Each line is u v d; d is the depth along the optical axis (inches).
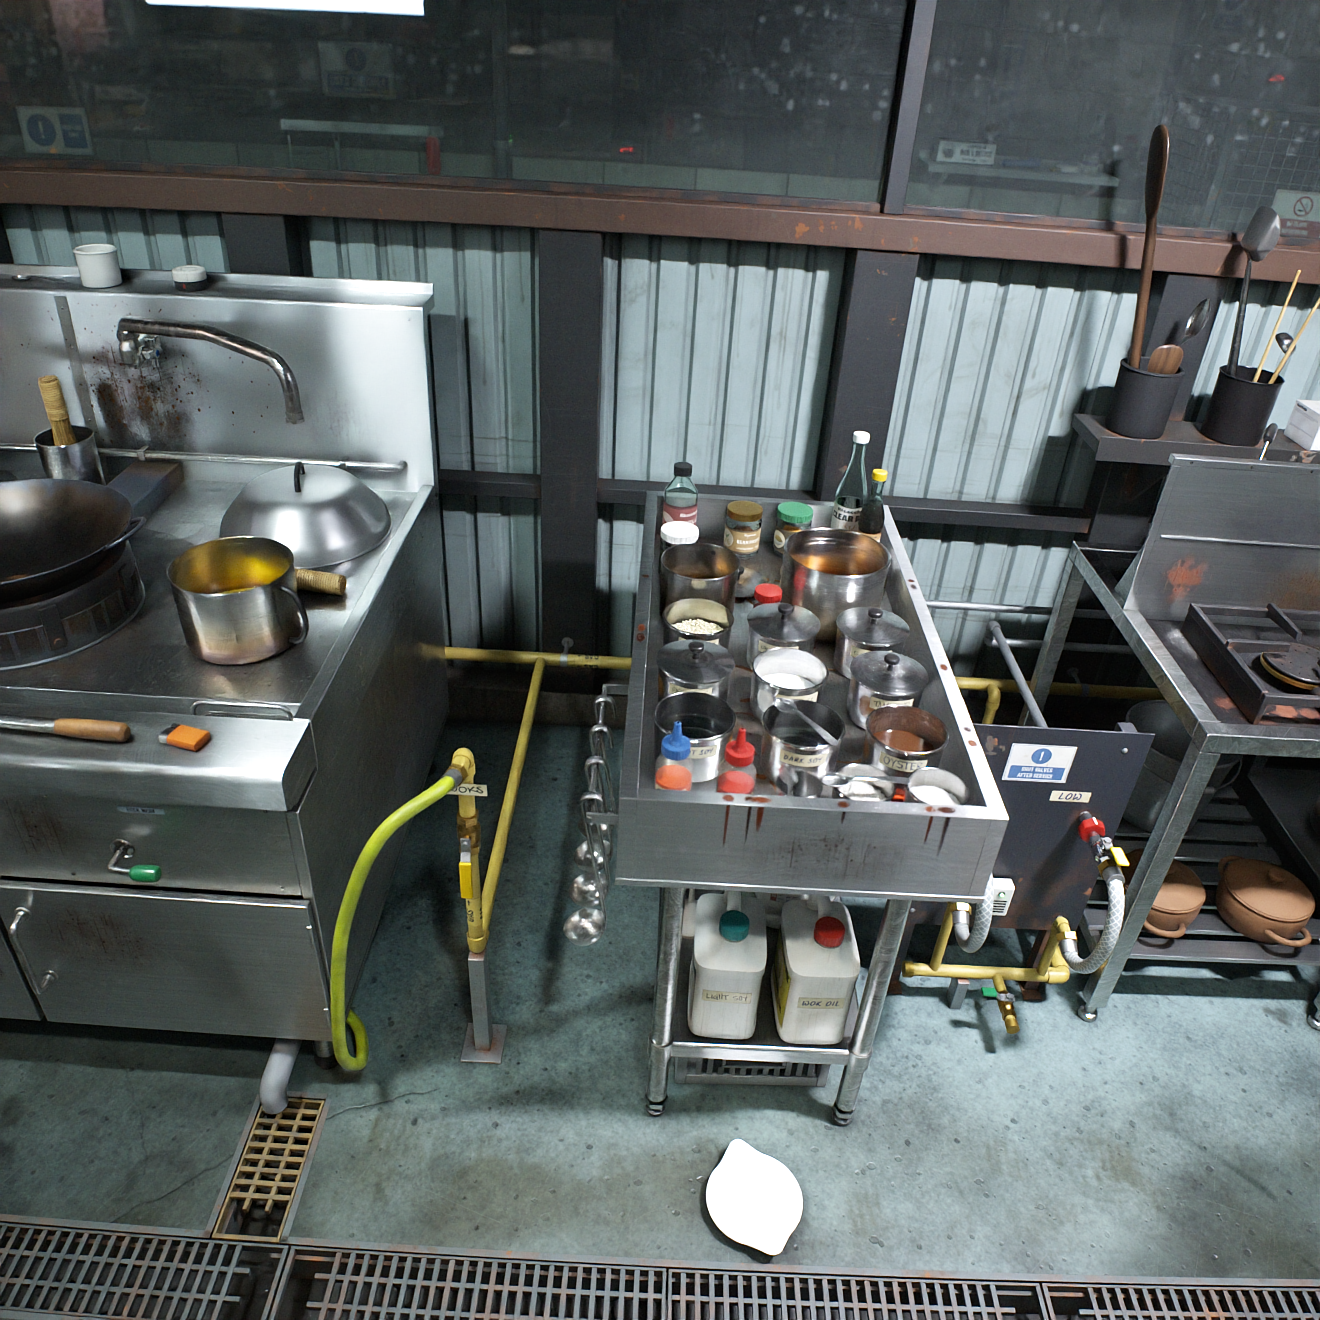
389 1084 76.74
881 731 64.82
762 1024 73.00
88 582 69.51
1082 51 159.78
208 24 160.26
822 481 99.06
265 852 63.37
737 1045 71.42
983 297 92.25
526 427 100.09
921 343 94.70
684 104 165.62
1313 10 155.38
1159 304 88.81
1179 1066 81.71
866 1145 74.70
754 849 56.64
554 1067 78.85
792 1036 70.84
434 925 90.17
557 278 88.83
